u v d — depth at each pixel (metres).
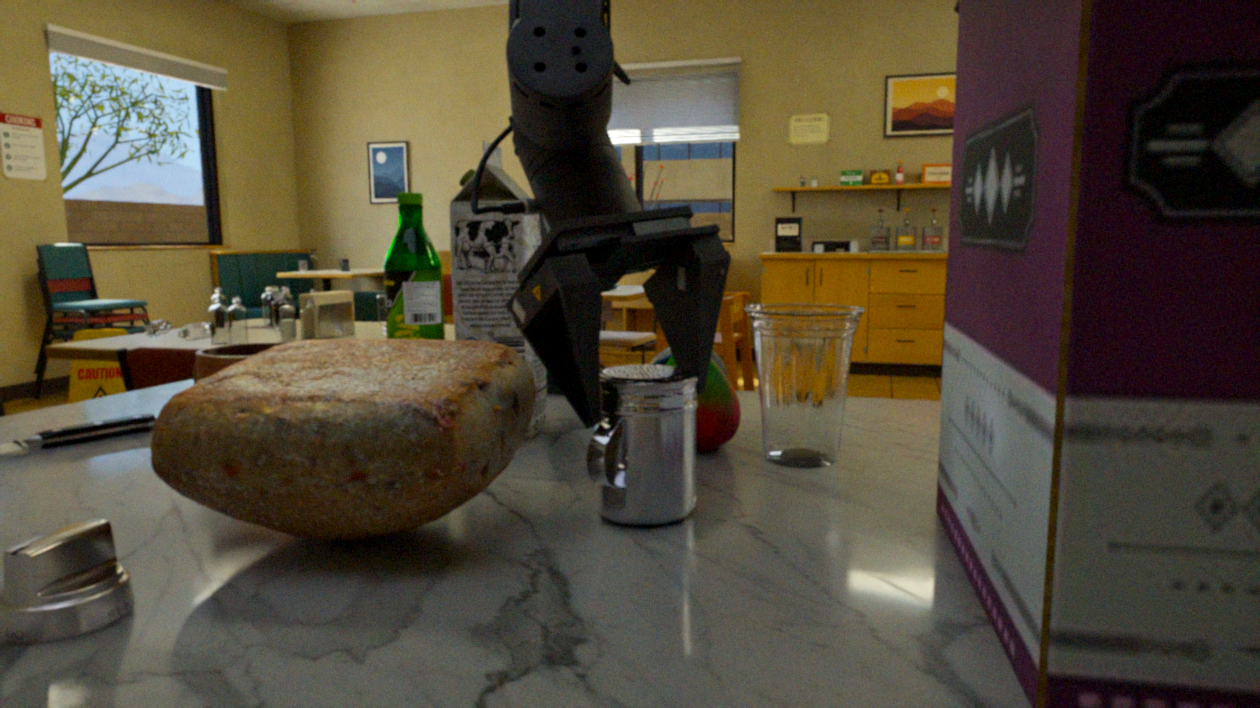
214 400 0.451
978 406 0.425
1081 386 0.293
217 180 7.078
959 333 0.479
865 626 0.390
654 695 0.332
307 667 0.355
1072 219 0.289
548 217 0.530
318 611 0.408
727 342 3.971
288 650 0.370
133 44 6.158
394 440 0.429
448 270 6.752
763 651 0.366
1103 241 0.286
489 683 0.341
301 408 0.442
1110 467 0.295
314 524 0.454
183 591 0.432
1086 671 0.306
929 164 6.183
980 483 0.416
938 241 6.155
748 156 6.715
